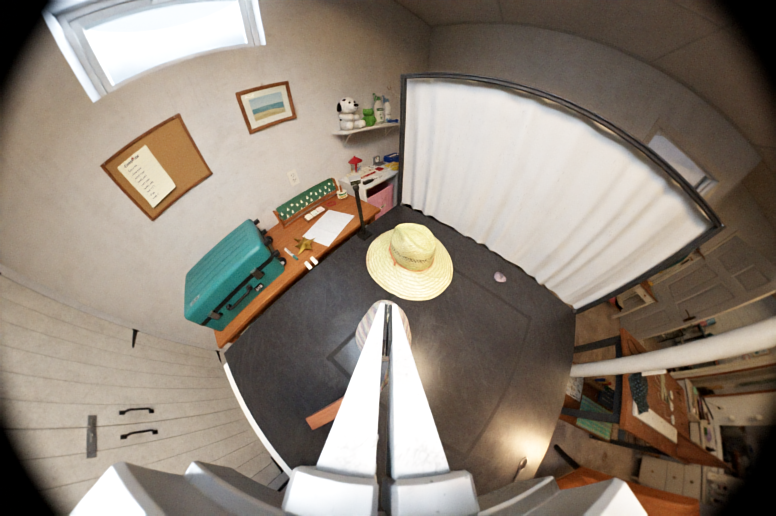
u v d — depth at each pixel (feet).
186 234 1.367
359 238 2.440
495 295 1.787
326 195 3.508
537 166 1.076
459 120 1.334
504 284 1.879
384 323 0.264
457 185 2.017
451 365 1.317
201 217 1.532
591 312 3.290
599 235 0.832
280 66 1.082
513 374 1.133
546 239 1.476
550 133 0.760
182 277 1.461
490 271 2.024
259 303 1.858
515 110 0.860
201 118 0.773
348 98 2.157
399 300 1.811
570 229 1.117
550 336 1.306
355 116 2.496
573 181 0.858
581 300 1.332
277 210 2.618
